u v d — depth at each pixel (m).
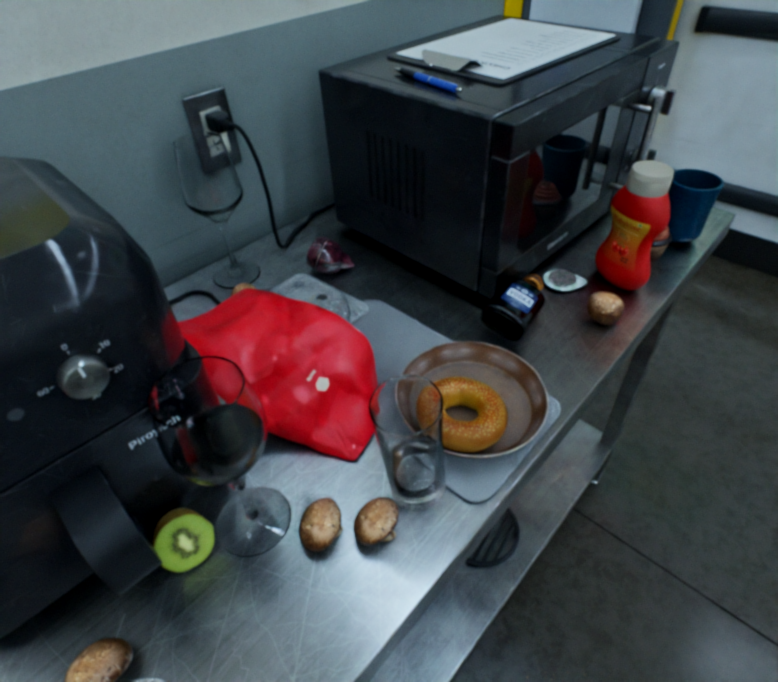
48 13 0.583
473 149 0.637
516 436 0.575
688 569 1.337
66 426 0.377
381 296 0.791
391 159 0.752
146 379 0.410
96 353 0.367
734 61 1.957
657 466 1.567
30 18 0.573
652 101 0.817
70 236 0.357
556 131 0.655
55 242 0.350
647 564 1.351
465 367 0.657
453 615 1.094
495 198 0.650
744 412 1.705
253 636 0.443
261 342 0.565
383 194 0.806
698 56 2.027
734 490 1.498
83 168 0.678
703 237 0.875
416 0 0.977
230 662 0.429
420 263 0.852
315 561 0.489
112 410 0.398
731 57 1.957
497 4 1.158
